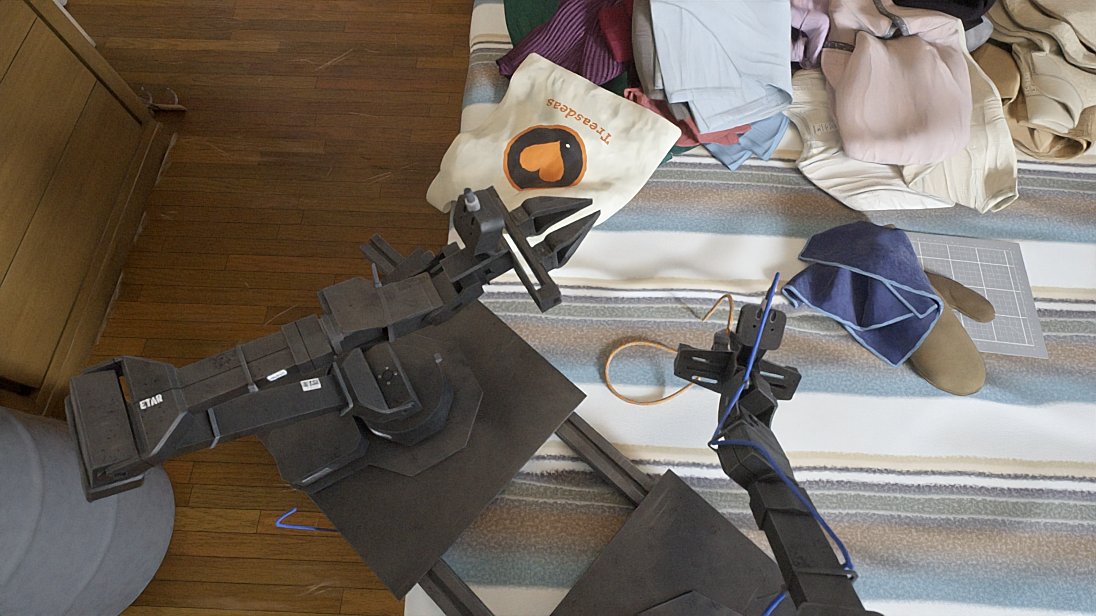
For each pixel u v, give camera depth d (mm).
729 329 794
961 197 1033
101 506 1170
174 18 2163
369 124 1954
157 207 1817
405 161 1891
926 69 1059
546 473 853
